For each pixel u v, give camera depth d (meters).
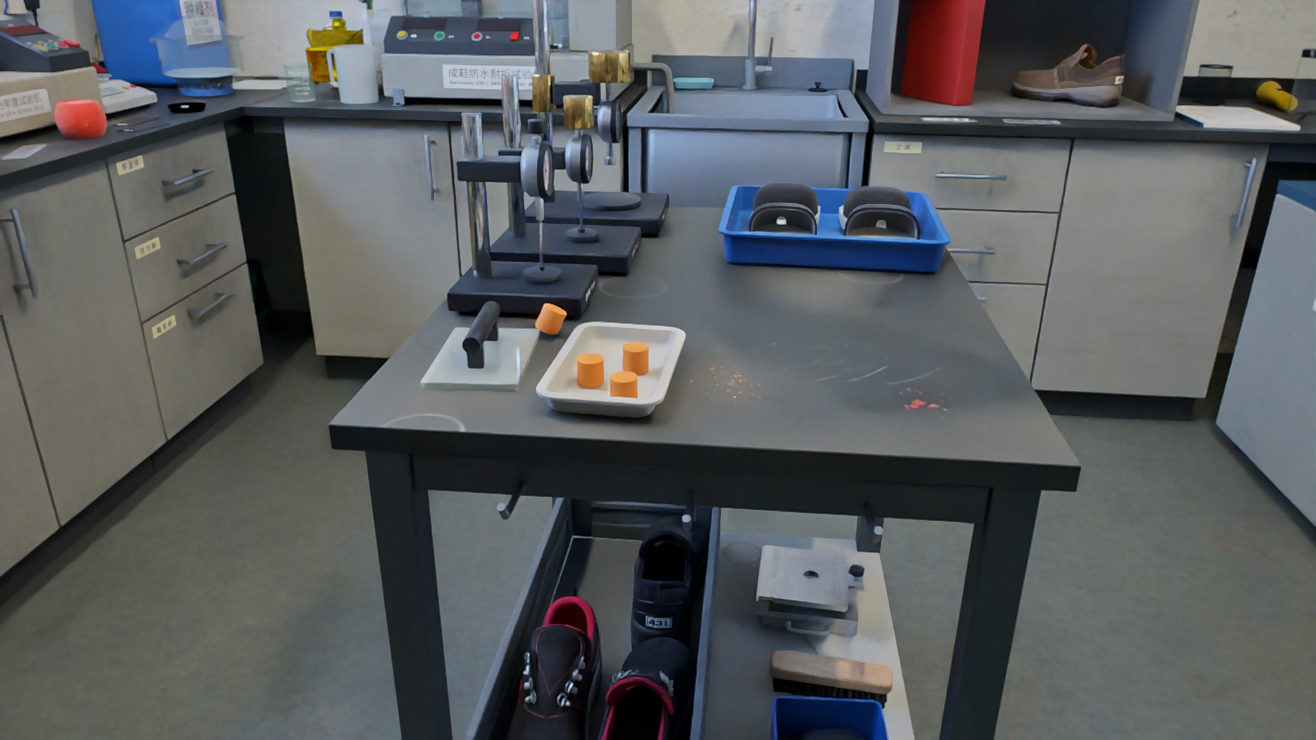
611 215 1.354
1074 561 2.015
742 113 2.831
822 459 0.776
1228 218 2.360
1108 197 2.369
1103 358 2.532
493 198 2.527
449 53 2.433
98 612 1.829
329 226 2.604
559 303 1.036
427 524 0.899
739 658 1.413
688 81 2.823
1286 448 2.188
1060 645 1.768
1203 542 2.085
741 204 1.467
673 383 0.893
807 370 0.924
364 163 2.525
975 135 2.351
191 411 2.361
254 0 2.965
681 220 1.442
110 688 1.641
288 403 2.681
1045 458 0.766
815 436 0.797
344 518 2.140
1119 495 2.265
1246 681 1.684
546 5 1.312
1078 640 1.781
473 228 1.065
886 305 1.099
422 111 2.420
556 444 0.795
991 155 2.358
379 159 2.516
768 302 1.104
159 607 1.844
